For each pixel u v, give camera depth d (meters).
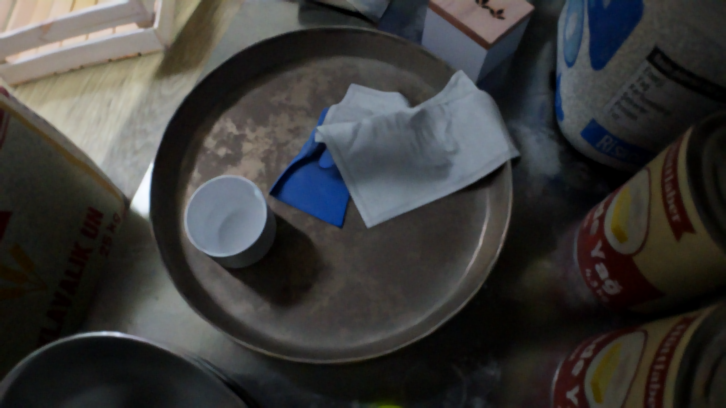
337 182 0.516
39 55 0.771
